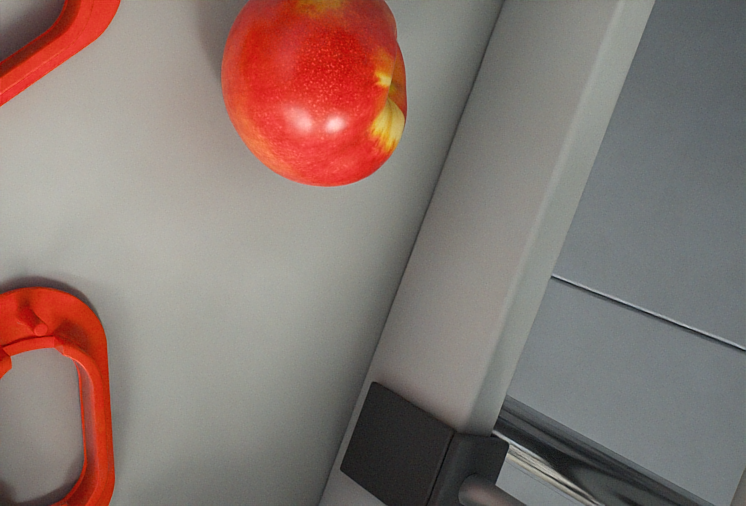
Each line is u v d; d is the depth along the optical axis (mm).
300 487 398
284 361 374
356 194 373
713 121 762
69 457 326
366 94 282
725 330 717
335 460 403
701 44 786
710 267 737
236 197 339
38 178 293
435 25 374
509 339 361
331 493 400
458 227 381
